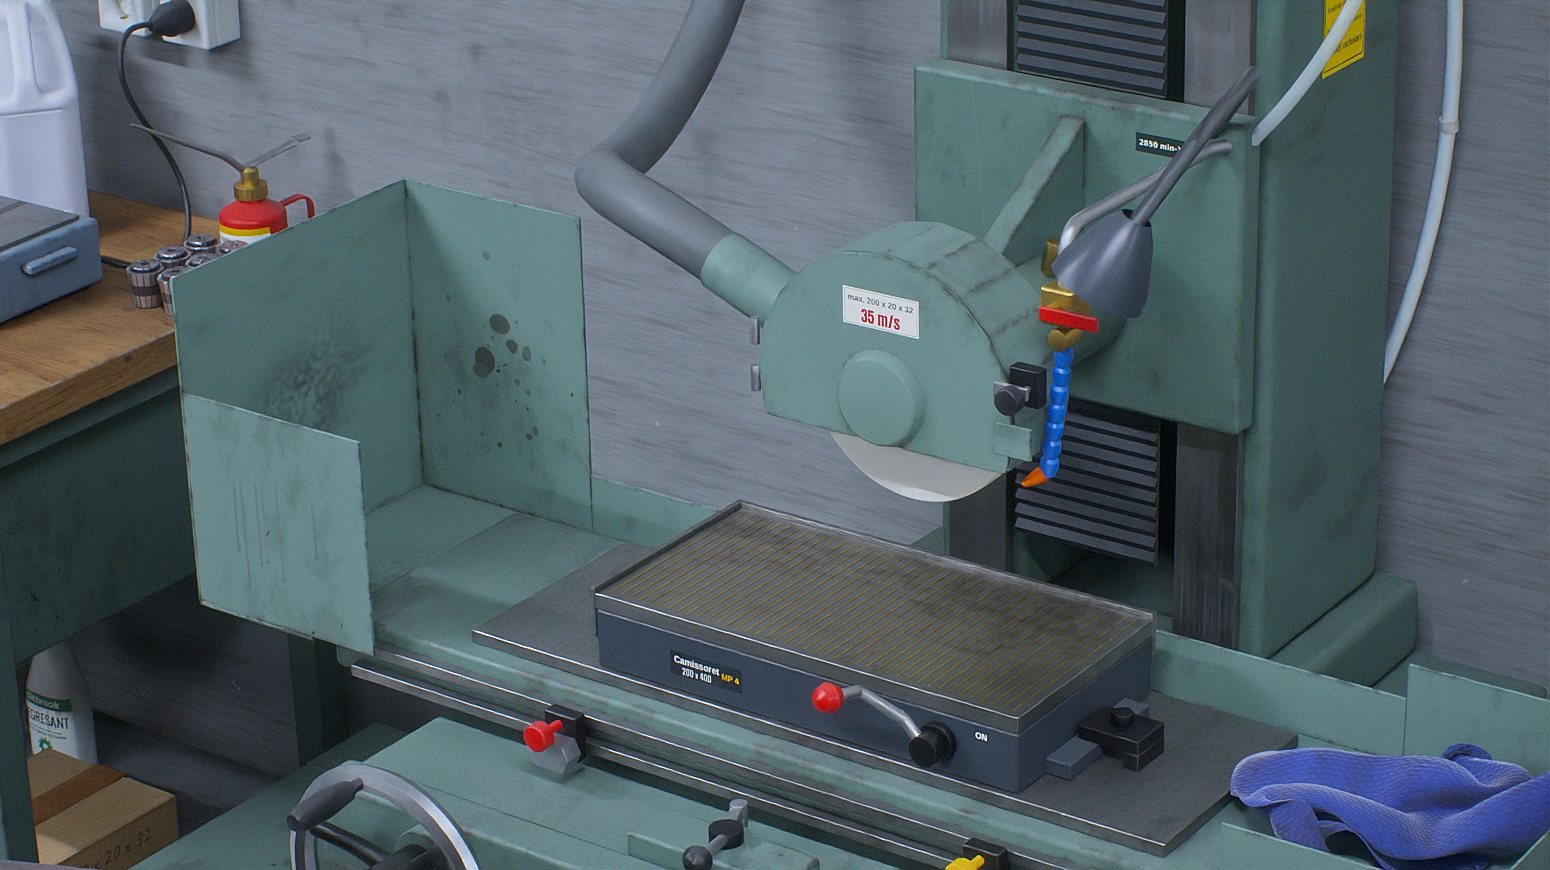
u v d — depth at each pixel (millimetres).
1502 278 3172
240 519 3049
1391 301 3248
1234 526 3048
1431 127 3164
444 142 3876
